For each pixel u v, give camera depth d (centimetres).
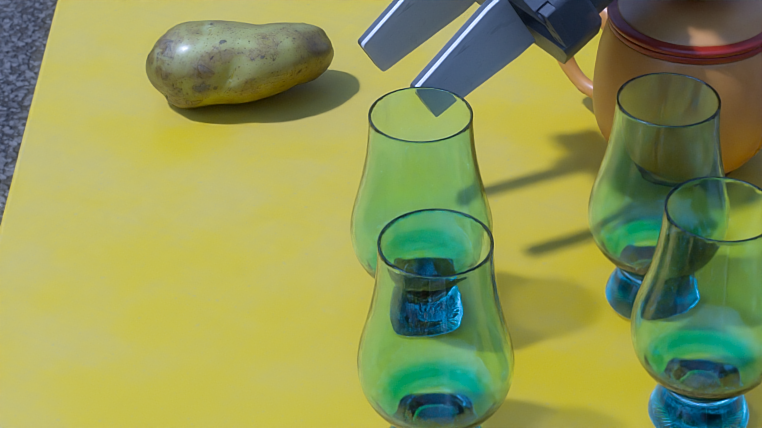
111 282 86.7
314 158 95.4
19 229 90.5
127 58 104.6
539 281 86.1
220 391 79.9
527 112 98.8
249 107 99.8
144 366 81.4
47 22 313.2
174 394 79.8
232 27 97.6
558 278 86.3
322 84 101.7
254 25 98.2
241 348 82.4
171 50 96.8
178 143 96.9
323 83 101.8
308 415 78.5
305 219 90.8
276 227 90.2
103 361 81.8
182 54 96.5
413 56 104.1
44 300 85.6
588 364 81.0
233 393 79.8
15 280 87.0
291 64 97.2
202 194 92.8
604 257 87.6
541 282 86.1
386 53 86.4
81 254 88.7
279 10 109.0
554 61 103.3
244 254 88.4
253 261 87.9
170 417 78.5
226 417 78.5
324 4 109.5
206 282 86.6
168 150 96.3
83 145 96.9
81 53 105.2
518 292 85.4
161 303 85.3
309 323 83.8
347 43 105.5
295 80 98.2
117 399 79.6
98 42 106.2
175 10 109.3
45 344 82.9
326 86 101.5
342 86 101.5
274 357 81.8
